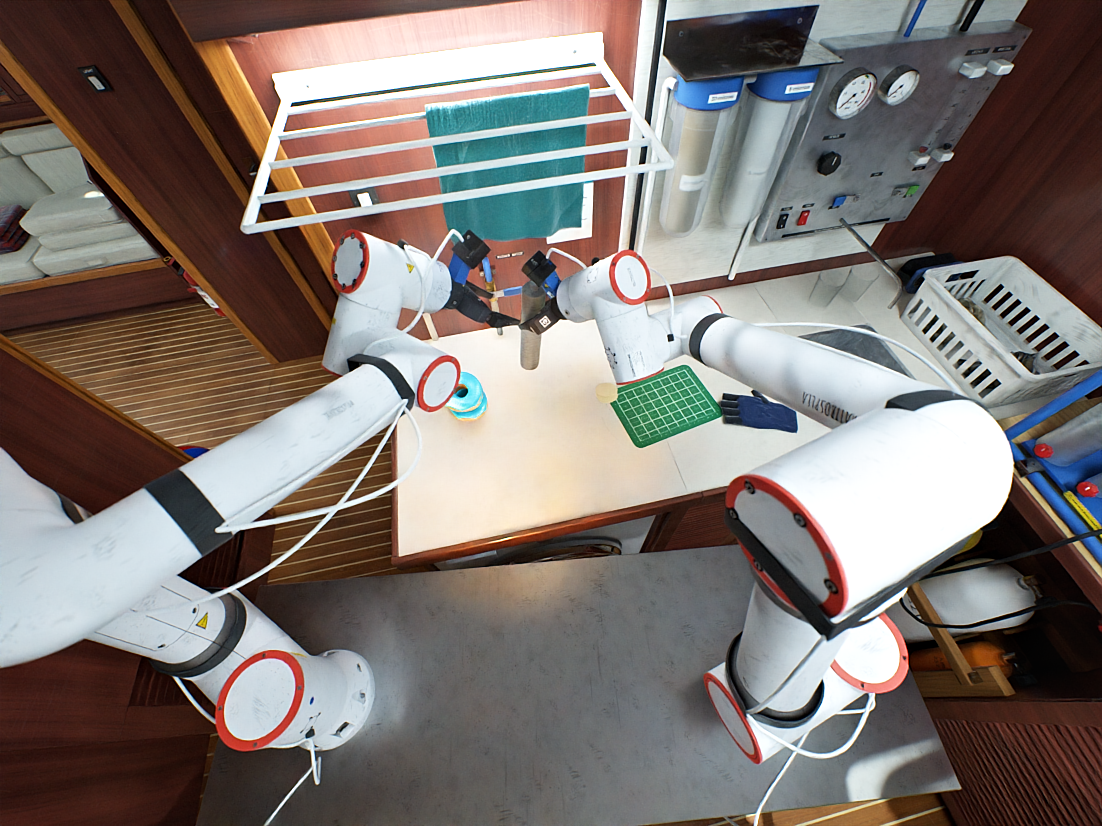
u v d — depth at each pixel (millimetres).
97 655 1040
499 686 762
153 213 1649
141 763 1222
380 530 1856
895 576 300
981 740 1113
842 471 307
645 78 789
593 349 1184
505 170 696
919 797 1323
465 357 1185
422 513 947
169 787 1290
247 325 2155
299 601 851
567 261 1108
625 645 790
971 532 322
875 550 285
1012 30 789
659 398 1085
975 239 1227
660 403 1077
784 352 505
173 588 530
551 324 767
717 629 798
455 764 704
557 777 691
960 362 1108
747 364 543
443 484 982
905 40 772
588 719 731
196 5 504
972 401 359
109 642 483
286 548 1827
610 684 758
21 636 288
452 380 583
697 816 658
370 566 1774
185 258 1813
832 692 572
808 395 468
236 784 698
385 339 546
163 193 1601
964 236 1255
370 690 749
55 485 1022
